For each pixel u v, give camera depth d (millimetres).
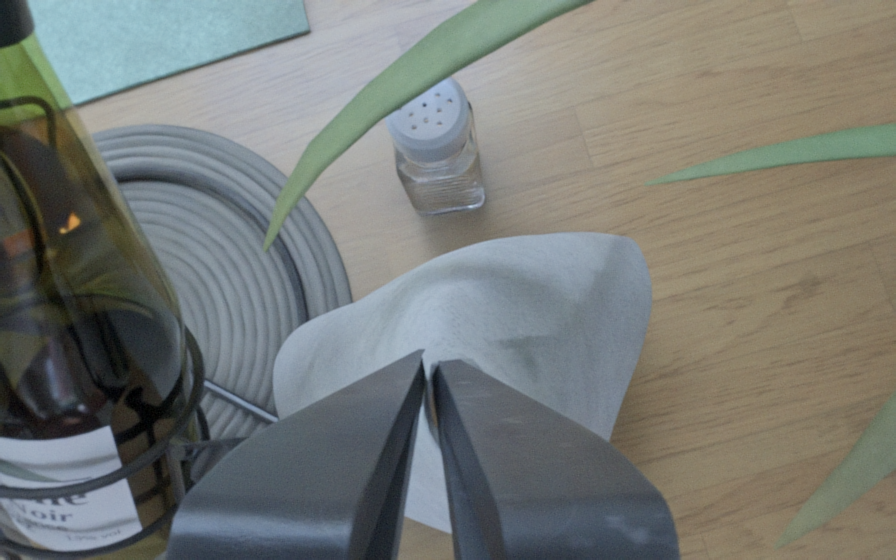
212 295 382
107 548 254
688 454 353
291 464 81
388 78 152
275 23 405
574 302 221
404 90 148
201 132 397
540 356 183
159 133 399
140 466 229
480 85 393
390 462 96
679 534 347
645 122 383
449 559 353
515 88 392
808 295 361
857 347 355
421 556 354
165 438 237
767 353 358
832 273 362
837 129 374
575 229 376
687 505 349
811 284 362
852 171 370
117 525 260
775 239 367
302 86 401
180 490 265
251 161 392
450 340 139
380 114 150
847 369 353
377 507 86
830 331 357
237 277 381
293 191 170
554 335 200
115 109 408
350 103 157
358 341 223
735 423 353
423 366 140
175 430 240
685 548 345
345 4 408
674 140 380
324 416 98
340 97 399
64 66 412
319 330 287
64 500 235
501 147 387
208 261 383
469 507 114
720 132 379
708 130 379
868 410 349
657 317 365
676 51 388
